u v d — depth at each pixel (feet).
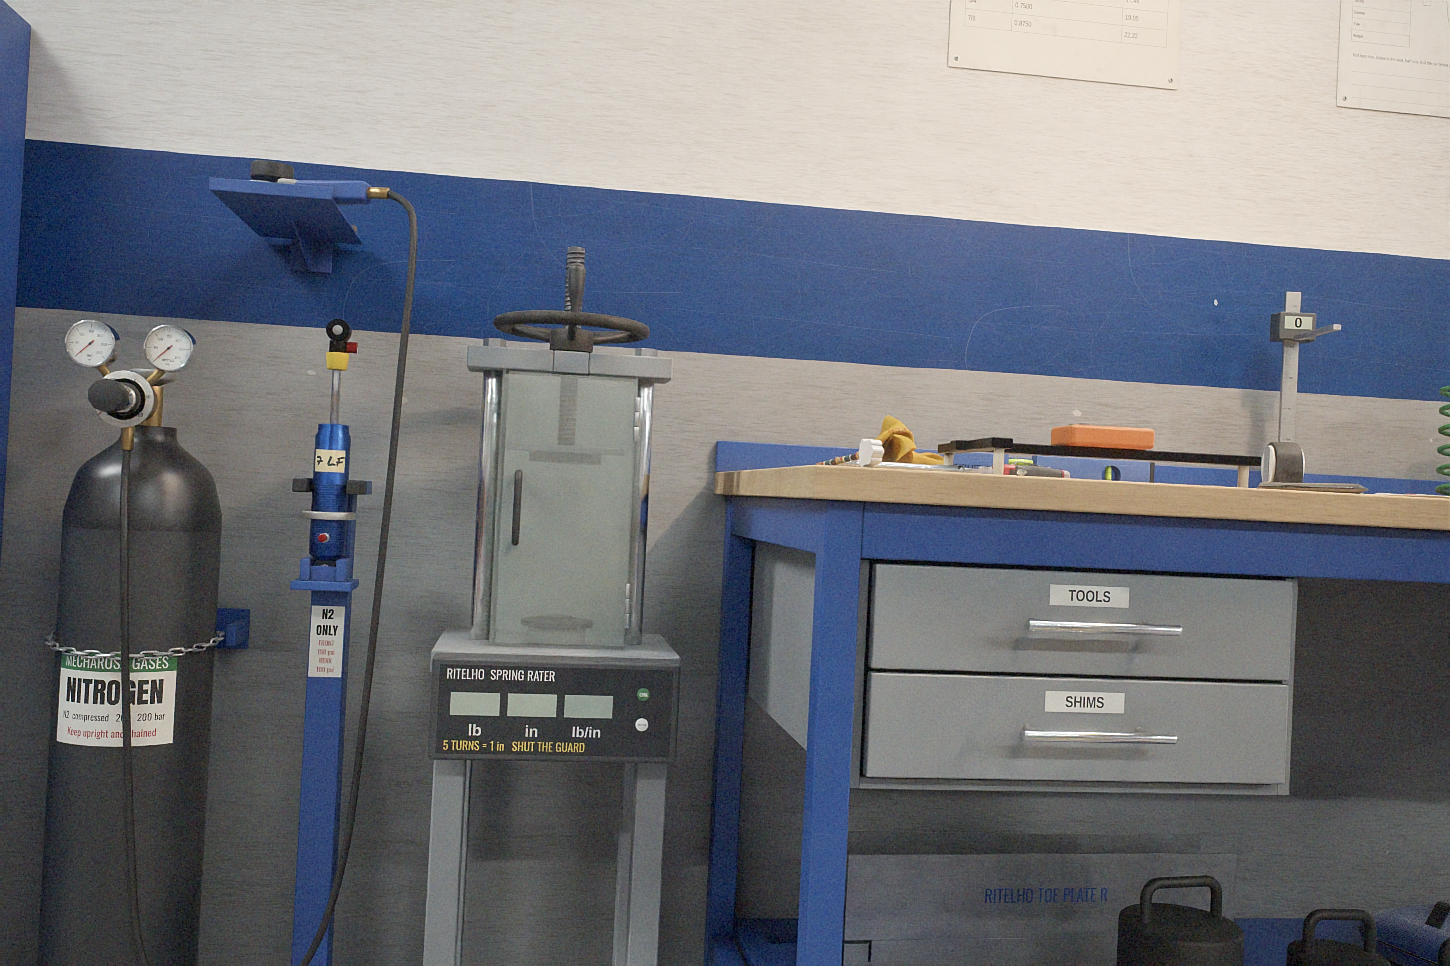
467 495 6.280
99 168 6.033
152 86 6.071
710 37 6.478
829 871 4.254
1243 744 4.488
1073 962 5.931
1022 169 6.725
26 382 5.978
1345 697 6.984
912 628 4.310
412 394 6.243
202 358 6.097
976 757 4.340
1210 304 6.880
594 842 6.362
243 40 6.135
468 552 6.279
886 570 4.297
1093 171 6.784
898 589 4.303
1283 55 6.954
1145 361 6.821
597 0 6.393
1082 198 6.774
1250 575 4.807
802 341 6.539
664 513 6.426
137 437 5.530
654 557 6.417
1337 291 6.993
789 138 6.536
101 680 5.301
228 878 6.099
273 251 6.149
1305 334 6.451
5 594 5.958
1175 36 6.849
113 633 5.311
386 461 6.222
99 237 6.031
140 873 5.356
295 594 6.154
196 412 6.091
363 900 6.192
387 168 6.233
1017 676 4.375
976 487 4.272
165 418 6.070
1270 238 6.935
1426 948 6.073
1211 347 6.879
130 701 5.325
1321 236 6.981
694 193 6.460
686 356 6.448
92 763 5.301
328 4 6.196
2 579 5.956
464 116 6.290
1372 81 7.022
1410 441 7.053
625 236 6.406
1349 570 4.554
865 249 6.593
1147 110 6.833
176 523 5.422
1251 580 4.499
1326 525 4.544
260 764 6.124
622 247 6.403
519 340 6.323
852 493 4.207
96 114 6.033
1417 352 7.063
